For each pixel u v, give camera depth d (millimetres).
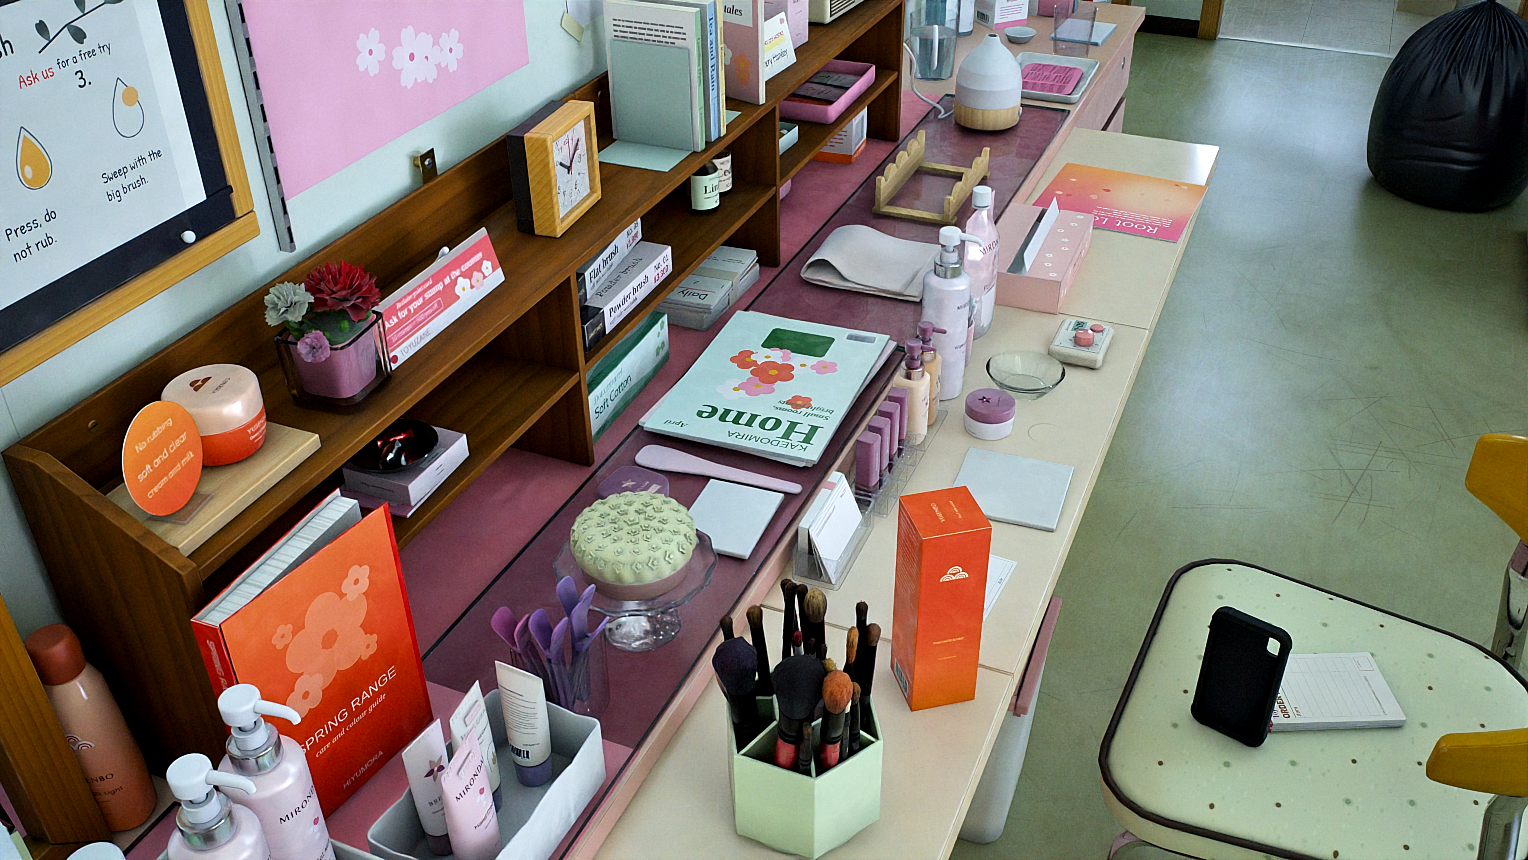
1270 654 1344
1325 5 5240
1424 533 2422
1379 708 1426
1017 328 1588
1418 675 1485
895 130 2011
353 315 961
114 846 684
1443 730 1415
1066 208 1865
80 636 919
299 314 944
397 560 934
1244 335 3040
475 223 1266
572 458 1315
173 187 916
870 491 1278
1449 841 1295
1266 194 3701
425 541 1218
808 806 907
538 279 1167
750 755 920
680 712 1049
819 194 1860
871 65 1906
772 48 1608
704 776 1014
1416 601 2266
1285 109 4262
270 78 1006
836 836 939
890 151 1990
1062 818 1890
